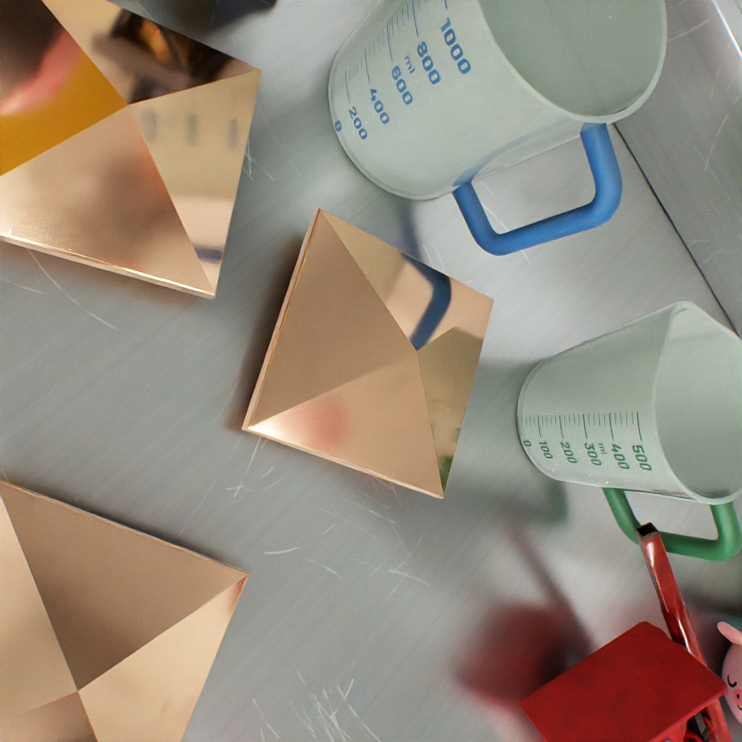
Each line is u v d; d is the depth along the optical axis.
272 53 0.387
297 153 0.390
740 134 0.454
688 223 0.522
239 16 0.379
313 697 0.370
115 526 0.307
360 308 0.354
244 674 0.354
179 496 0.346
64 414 0.324
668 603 0.421
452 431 0.389
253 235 0.374
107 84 0.294
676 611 0.421
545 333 0.465
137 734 0.293
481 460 0.433
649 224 0.520
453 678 0.411
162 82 0.311
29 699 0.266
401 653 0.397
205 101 0.327
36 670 0.268
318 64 0.400
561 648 0.451
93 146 0.294
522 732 0.432
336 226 0.366
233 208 0.344
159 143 0.306
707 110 0.458
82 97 0.293
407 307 0.364
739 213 0.490
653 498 0.501
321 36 0.402
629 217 0.511
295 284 0.356
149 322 0.345
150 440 0.341
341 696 0.378
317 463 0.381
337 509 0.385
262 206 0.377
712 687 0.387
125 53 0.309
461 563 0.420
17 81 0.294
